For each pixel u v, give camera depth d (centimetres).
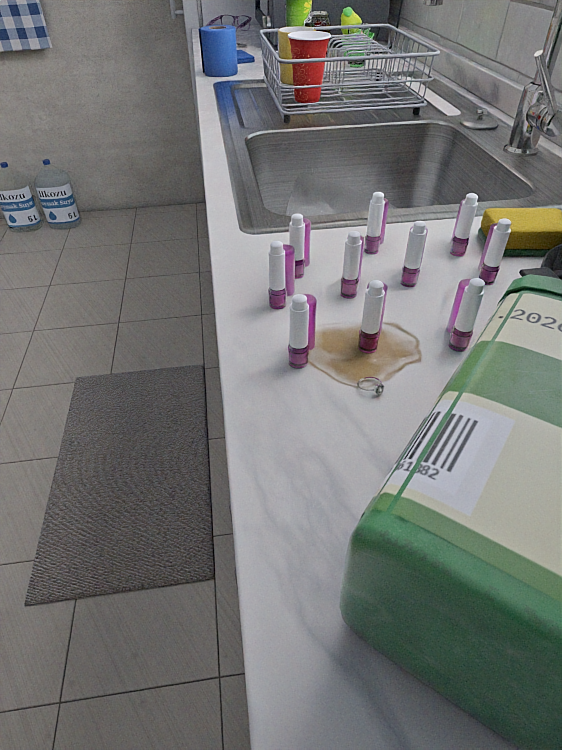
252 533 32.5
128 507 136.8
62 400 168.8
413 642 23.7
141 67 234.9
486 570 19.0
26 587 121.7
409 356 45.0
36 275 228.4
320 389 42.1
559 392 25.8
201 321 200.3
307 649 27.3
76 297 214.5
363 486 34.9
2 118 241.2
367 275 55.2
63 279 225.4
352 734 24.4
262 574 30.4
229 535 130.9
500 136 87.2
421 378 42.9
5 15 209.4
